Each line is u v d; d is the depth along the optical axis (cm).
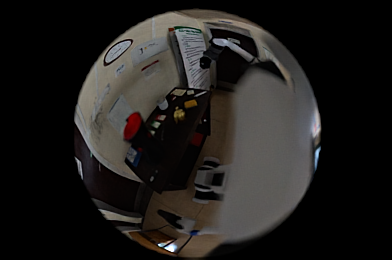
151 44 25.1
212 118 160.8
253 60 25.8
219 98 186.8
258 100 7.0
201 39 69.5
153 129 65.9
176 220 23.8
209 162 102.7
